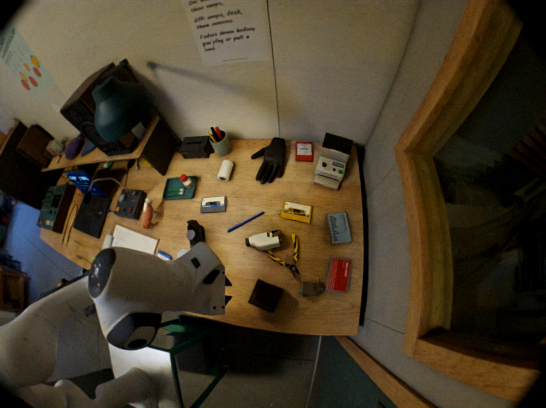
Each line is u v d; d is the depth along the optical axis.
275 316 0.541
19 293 1.209
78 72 0.383
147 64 0.442
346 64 0.417
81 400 0.166
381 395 0.270
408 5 0.184
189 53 0.425
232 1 0.271
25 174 0.646
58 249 0.722
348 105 0.562
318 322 0.519
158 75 0.494
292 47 0.400
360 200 0.651
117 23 0.264
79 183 0.702
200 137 0.763
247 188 0.714
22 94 0.315
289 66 0.462
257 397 0.953
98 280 0.155
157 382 0.464
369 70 0.414
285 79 0.510
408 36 0.266
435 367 0.159
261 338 1.143
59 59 0.282
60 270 1.475
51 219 0.716
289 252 0.612
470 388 0.072
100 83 0.191
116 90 0.209
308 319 0.526
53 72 0.321
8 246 1.900
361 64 0.403
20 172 0.594
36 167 0.747
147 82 0.517
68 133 0.744
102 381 0.771
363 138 0.698
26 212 2.109
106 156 0.623
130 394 0.342
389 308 0.403
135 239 0.682
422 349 0.213
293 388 0.964
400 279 0.385
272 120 0.696
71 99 0.328
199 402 0.552
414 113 0.341
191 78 0.520
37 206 0.796
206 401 0.945
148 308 0.202
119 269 0.171
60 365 0.940
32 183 0.728
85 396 0.194
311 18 0.306
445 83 0.197
